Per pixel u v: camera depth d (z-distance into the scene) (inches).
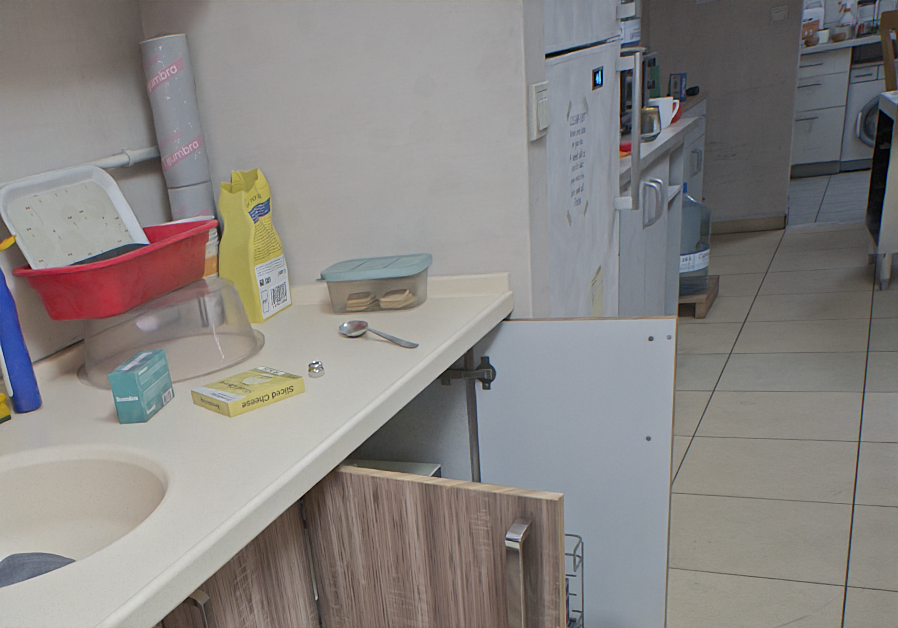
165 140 67.87
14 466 50.52
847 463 106.32
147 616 32.94
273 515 39.60
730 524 98.67
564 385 62.92
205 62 68.15
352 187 66.55
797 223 218.97
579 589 69.34
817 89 257.26
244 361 59.61
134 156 67.59
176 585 34.21
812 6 267.15
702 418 125.39
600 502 65.21
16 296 61.80
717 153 216.52
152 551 36.10
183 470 43.60
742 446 115.31
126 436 49.87
